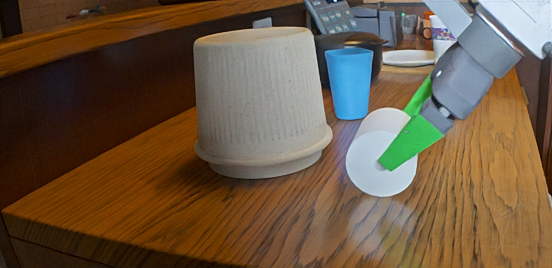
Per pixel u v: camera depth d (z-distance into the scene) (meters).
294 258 0.361
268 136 0.485
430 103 0.376
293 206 0.444
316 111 0.519
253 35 0.577
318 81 0.527
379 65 0.892
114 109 0.645
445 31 0.899
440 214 0.410
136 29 0.605
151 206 0.461
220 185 0.500
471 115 0.681
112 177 0.540
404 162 0.420
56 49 0.479
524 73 1.826
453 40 0.904
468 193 0.444
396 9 1.318
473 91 0.366
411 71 0.986
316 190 0.474
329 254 0.363
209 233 0.404
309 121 0.510
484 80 0.373
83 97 0.586
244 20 0.984
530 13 0.336
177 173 0.539
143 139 0.673
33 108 0.508
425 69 1.000
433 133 0.384
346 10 1.201
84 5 4.142
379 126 0.438
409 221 0.403
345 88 0.664
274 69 0.469
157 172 0.546
